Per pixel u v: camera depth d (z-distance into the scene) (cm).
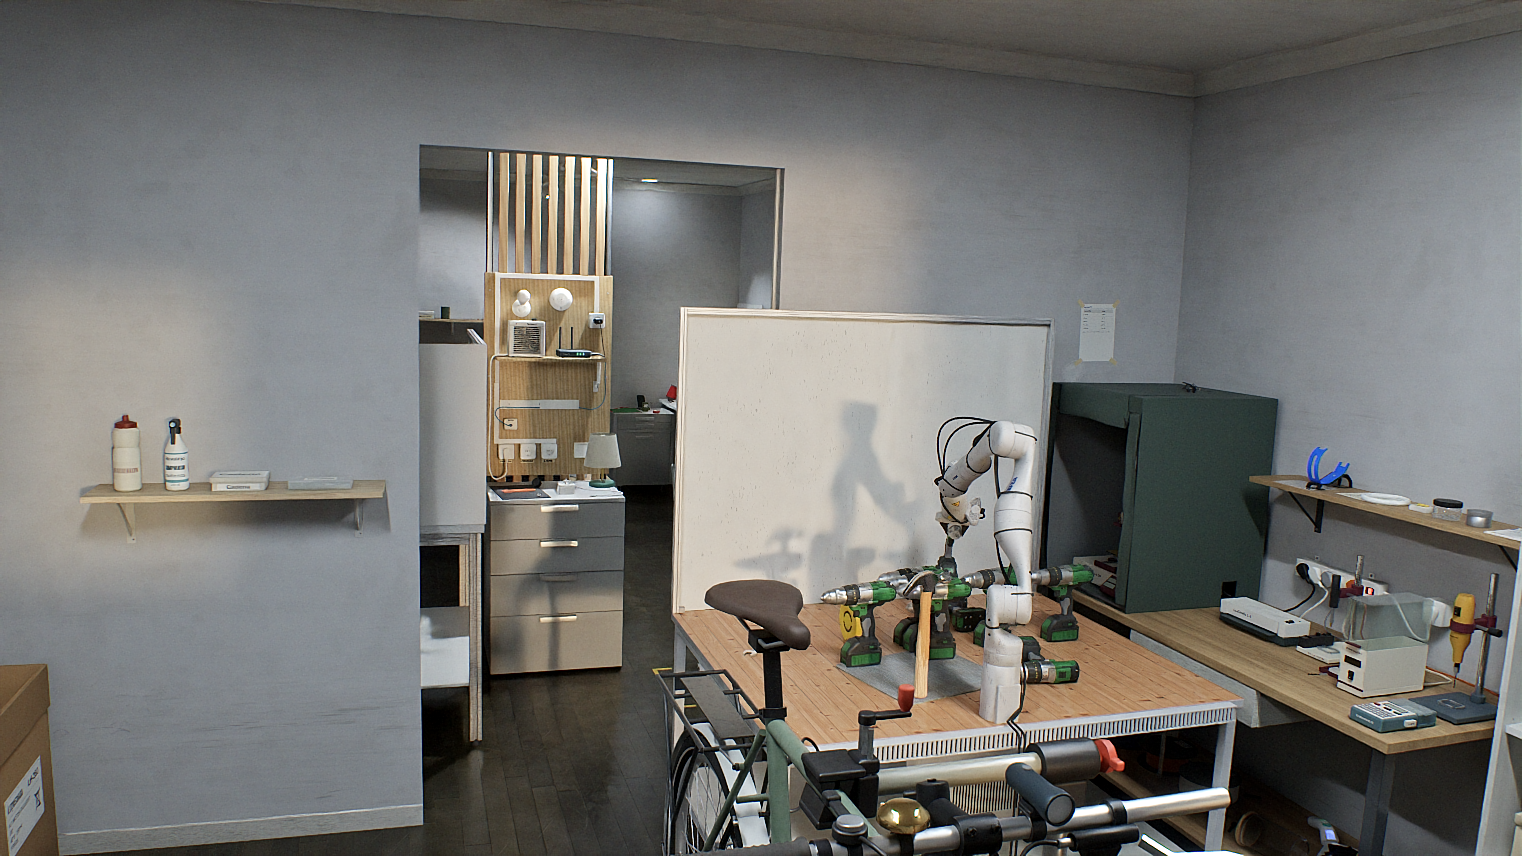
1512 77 281.6
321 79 313.9
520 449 515.4
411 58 320.5
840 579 362.4
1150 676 300.7
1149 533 350.9
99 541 311.8
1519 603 249.8
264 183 313.0
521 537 479.9
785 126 357.6
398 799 348.2
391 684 342.8
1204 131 398.5
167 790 326.3
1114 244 401.0
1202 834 329.4
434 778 384.2
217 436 318.0
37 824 296.7
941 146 375.1
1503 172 284.9
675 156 348.1
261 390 320.1
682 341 333.5
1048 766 151.0
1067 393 380.9
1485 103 289.5
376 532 335.5
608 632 497.6
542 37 331.0
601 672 496.7
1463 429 297.8
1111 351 406.4
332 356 324.9
